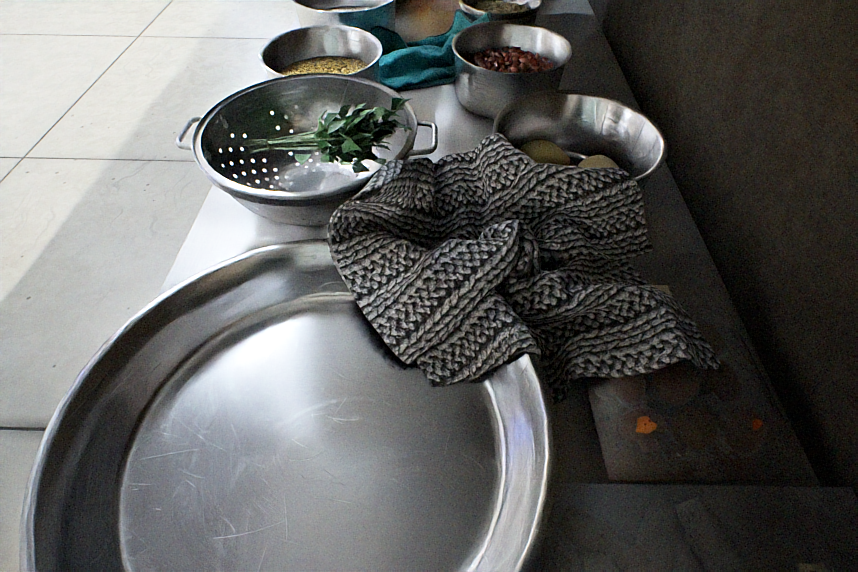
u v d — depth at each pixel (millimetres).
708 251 594
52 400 671
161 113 1143
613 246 546
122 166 1011
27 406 665
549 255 518
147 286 802
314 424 444
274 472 416
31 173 995
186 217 911
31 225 895
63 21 1473
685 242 603
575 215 538
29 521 334
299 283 525
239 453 426
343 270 494
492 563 351
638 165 636
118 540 380
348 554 376
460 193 589
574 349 460
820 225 451
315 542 381
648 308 454
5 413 658
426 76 845
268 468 418
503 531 369
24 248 858
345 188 496
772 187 517
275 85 640
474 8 947
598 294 462
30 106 1160
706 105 648
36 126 1105
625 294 462
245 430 440
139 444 431
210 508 397
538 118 674
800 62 480
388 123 567
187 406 455
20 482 600
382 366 483
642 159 626
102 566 357
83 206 930
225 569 369
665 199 656
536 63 783
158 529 387
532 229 571
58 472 366
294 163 672
